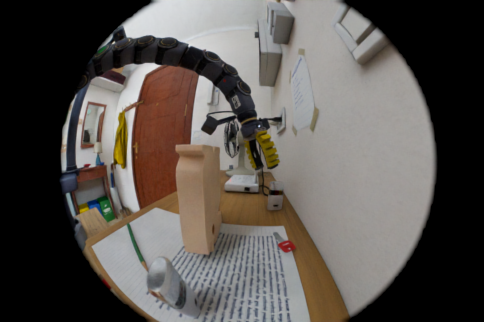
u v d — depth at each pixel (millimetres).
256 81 781
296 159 281
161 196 957
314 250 118
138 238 100
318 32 72
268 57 341
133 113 903
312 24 70
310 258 104
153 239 114
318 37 81
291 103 304
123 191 1046
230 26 661
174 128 873
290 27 144
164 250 102
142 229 125
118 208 945
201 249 101
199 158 115
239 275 88
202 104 832
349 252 61
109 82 462
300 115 239
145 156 932
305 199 209
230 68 196
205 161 118
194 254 112
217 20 534
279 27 153
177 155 893
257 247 139
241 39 728
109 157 953
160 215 187
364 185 69
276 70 430
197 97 829
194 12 314
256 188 373
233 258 116
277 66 397
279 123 455
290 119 328
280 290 63
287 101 345
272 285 72
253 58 754
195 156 115
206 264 99
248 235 168
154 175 940
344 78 76
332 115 120
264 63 386
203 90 819
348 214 84
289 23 129
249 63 764
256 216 233
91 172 460
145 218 159
